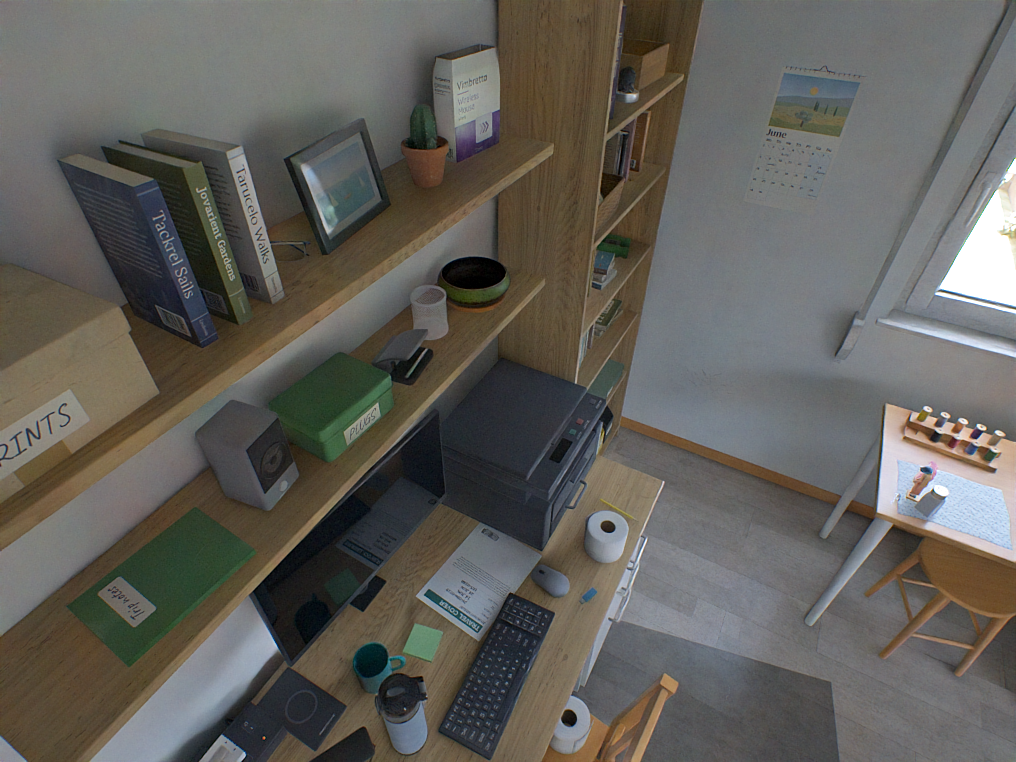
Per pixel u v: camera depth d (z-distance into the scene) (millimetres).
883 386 2257
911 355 2138
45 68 642
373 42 1055
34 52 629
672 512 2645
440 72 1114
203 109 816
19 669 773
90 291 763
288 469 985
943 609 2307
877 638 2215
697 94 1980
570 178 1477
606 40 1249
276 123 930
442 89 1131
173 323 735
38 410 554
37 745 706
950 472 1876
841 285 2115
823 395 2403
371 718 1308
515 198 1591
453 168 1194
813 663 2142
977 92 1621
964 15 1557
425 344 1320
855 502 2628
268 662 1416
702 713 2009
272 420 913
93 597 838
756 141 1976
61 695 749
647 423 2970
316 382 1087
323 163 893
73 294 605
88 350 576
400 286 1385
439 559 1615
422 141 1069
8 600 802
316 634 1256
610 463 1887
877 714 2013
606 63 1276
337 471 1036
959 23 1571
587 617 1493
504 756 1255
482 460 1514
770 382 2488
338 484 1014
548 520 1570
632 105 1609
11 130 634
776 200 2050
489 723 1288
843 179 1917
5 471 545
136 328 763
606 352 2280
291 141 967
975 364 2049
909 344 2119
